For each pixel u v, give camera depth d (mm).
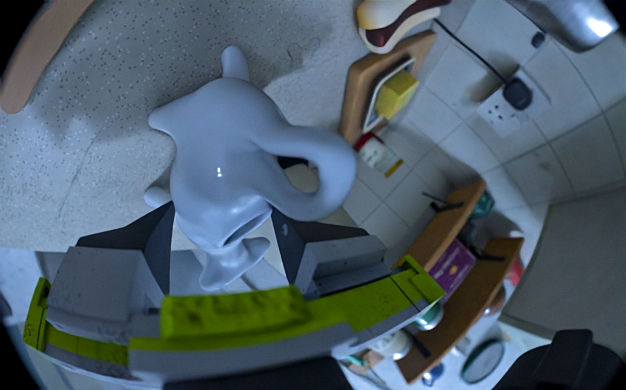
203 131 67
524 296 211
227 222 91
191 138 68
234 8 68
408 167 612
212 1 55
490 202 442
